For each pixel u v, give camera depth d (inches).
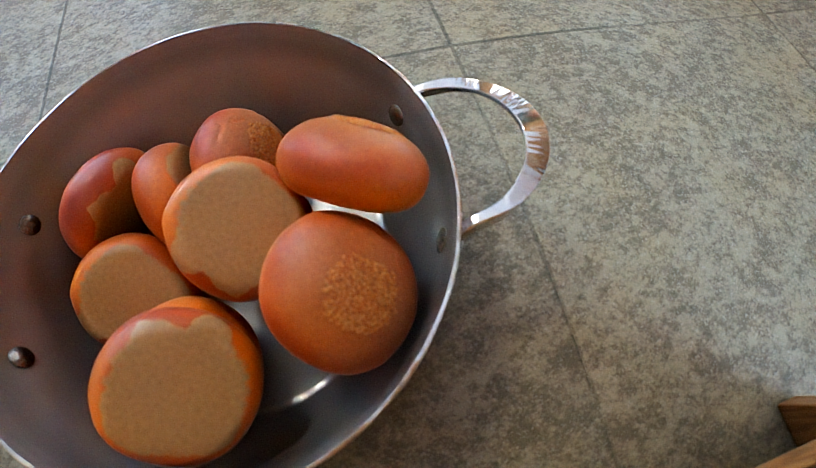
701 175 14.12
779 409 10.88
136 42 16.72
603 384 11.40
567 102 15.23
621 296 12.40
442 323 12.10
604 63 16.12
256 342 10.34
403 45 16.26
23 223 10.12
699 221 13.40
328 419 9.76
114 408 6.91
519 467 10.58
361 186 8.29
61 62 16.41
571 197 13.68
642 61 16.27
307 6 17.29
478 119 14.84
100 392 6.89
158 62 11.70
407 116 11.27
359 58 11.31
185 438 7.46
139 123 12.59
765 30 17.60
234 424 8.01
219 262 8.98
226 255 9.04
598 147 14.47
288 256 8.15
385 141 8.61
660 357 11.66
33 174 10.37
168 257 10.48
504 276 12.64
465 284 12.54
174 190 9.11
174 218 8.74
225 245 9.05
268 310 8.14
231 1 17.59
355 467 10.58
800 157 14.60
